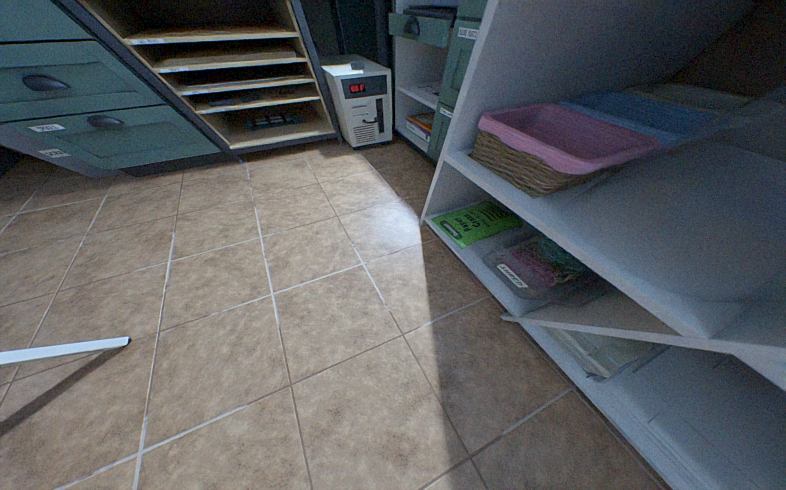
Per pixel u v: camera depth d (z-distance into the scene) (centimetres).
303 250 67.3
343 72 72.7
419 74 85.9
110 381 44.7
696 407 33.5
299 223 75.0
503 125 27.4
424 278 60.9
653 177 33.8
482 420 40.8
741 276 22.1
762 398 34.2
